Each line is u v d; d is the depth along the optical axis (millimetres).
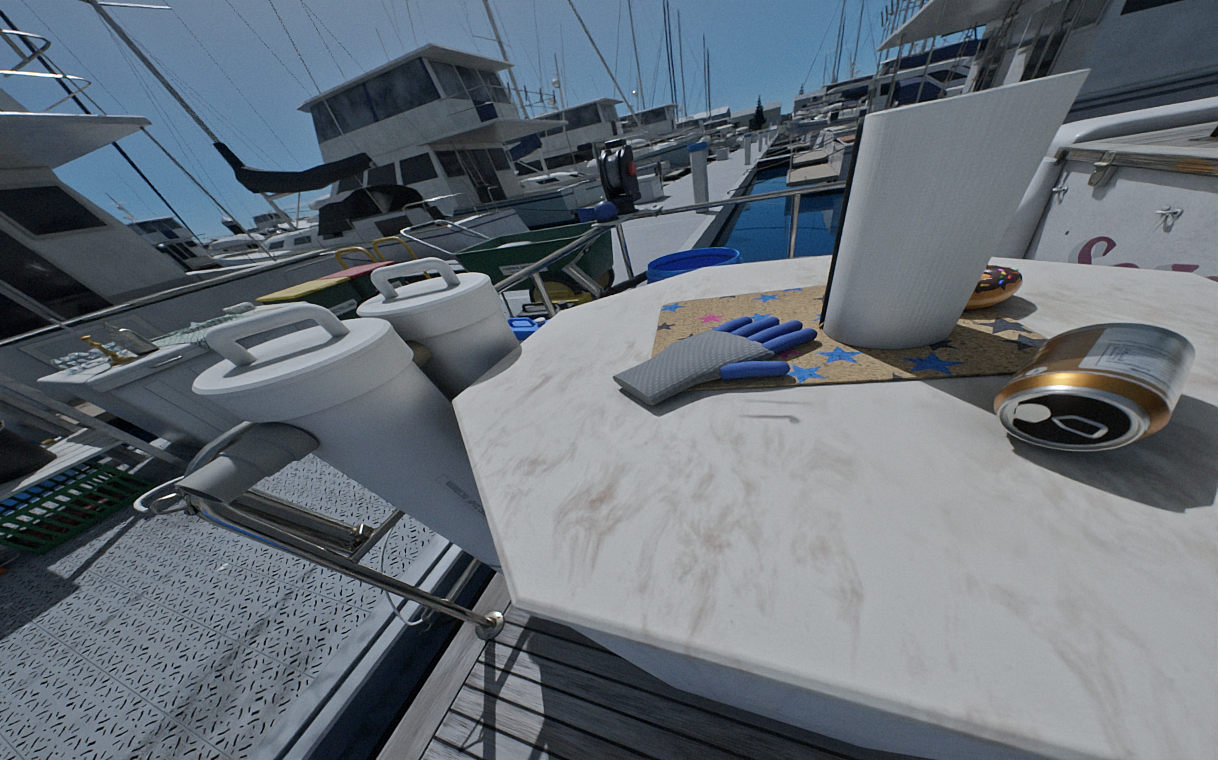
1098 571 172
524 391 421
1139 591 163
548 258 992
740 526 226
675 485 263
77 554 1382
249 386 316
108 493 1630
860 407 297
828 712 270
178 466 1727
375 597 998
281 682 853
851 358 352
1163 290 361
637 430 323
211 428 1844
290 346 392
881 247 294
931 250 279
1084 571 173
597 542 234
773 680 164
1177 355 209
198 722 813
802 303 480
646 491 263
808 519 221
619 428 330
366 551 577
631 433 321
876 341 352
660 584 204
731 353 359
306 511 532
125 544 1380
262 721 791
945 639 161
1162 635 149
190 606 1084
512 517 265
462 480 506
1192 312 323
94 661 987
